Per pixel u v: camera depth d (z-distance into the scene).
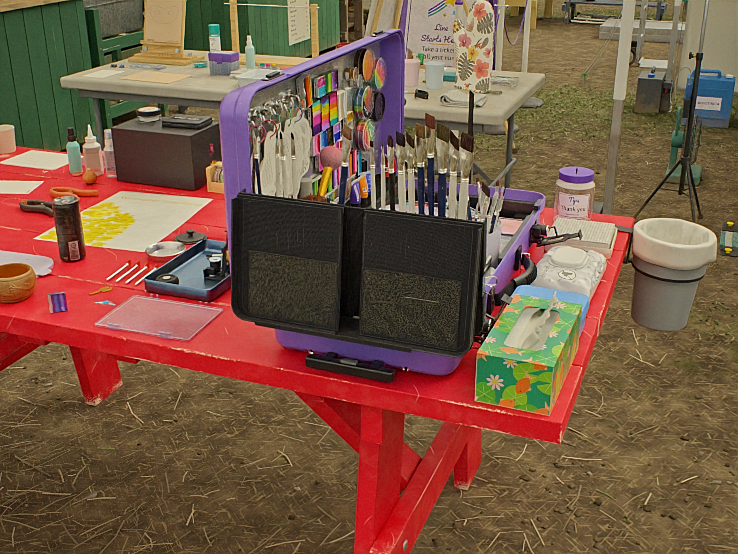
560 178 2.037
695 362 2.998
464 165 1.205
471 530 2.226
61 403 2.778
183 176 2.299
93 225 2.078
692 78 5.806
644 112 6.223
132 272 1.827
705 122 5.870
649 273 1.979
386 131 2.035
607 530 2.224
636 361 3.006
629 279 3.625
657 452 2.527
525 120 6.047
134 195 2.276
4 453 2.536
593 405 2.755
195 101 3.505
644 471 2.445
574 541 2.187
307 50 8.004
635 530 2.223
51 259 1.872
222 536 2.207
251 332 1.581
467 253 1.244
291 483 2.403
